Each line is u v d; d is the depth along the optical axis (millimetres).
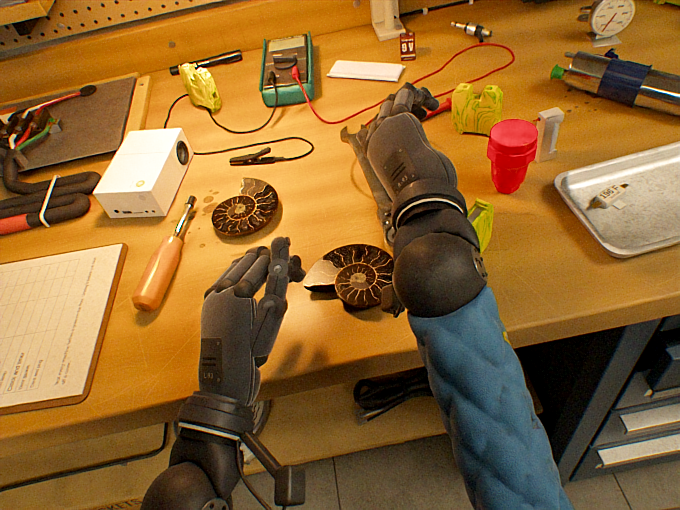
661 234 564
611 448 983
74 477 1183
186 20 947
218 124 847
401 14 983
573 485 1218
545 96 764
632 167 630
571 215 607
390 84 852
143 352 573
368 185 697
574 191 625
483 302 376
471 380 359
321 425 1171
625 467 1106
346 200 684
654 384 695
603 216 593
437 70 850
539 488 346
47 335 605
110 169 724
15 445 546
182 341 574
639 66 683
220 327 442
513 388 363
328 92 866
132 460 1166
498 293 551
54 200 747
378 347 530
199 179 763
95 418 530
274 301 442
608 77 693
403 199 432
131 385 547
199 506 387
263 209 675
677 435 980
